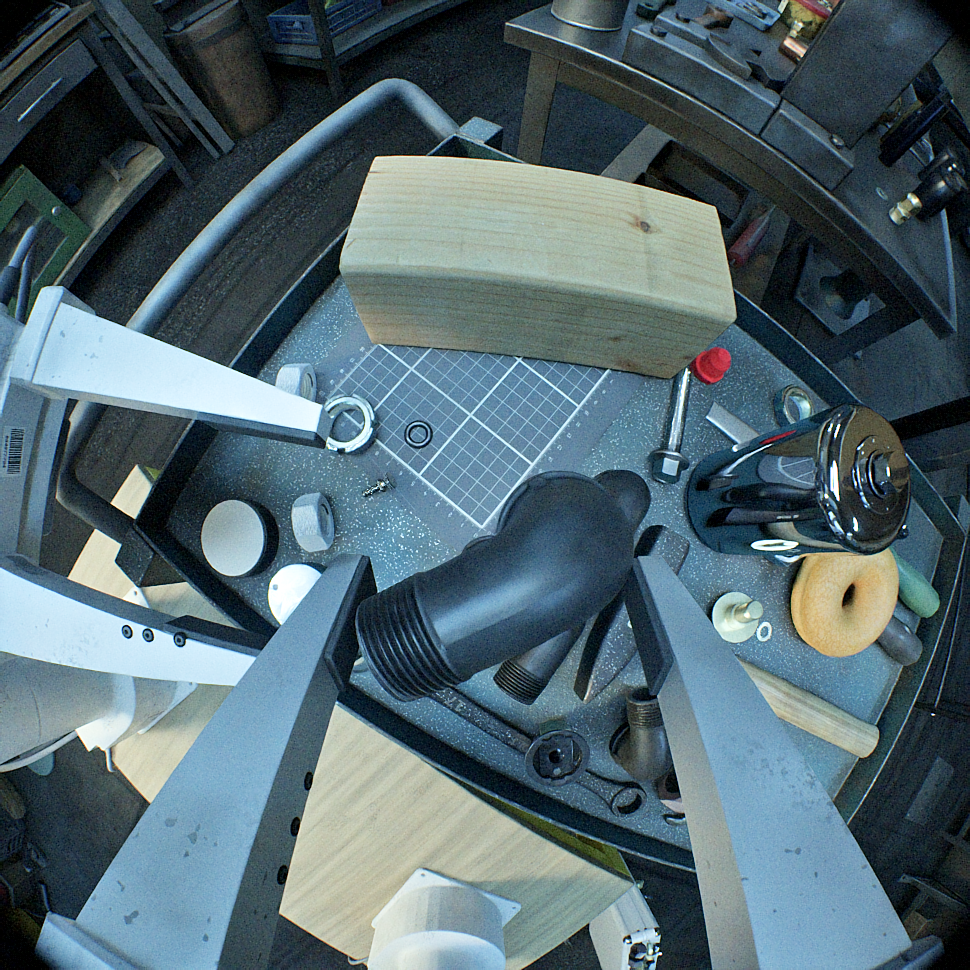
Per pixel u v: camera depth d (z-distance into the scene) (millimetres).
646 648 84
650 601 87
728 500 211
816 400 284
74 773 866
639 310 196
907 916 759
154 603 352
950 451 270
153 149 981
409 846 333
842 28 145
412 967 223
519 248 185
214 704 342
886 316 368
